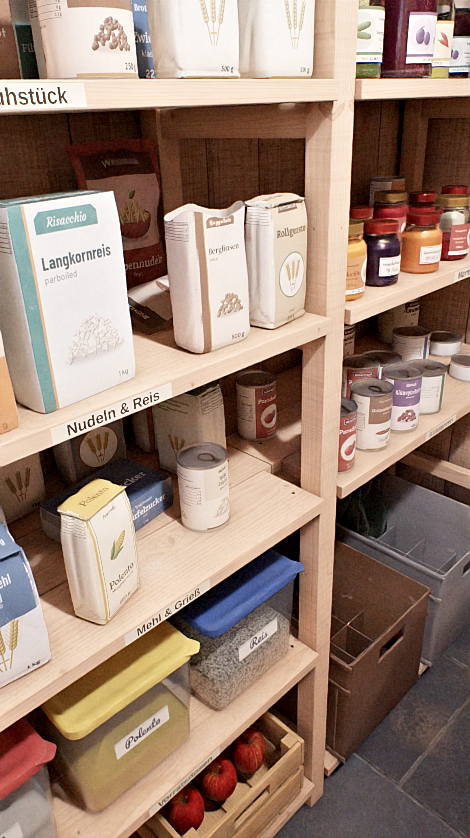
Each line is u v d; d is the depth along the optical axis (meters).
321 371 0.878
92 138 0.941
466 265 1.063
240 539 0.880
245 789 1.260
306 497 0.968
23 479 0.922
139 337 0.789
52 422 0.579
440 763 1.401
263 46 0.652
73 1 0.510
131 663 0.863
